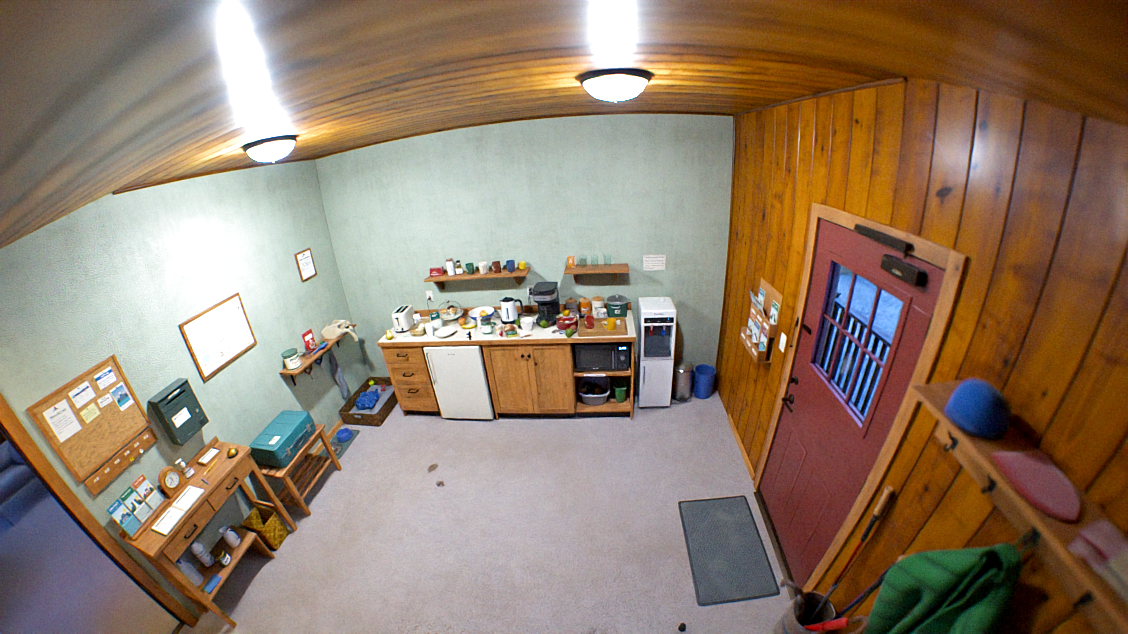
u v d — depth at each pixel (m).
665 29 0.669
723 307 3.606
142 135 0.377
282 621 1.714
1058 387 0.535
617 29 0.674
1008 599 0.518
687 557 2.244
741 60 1.146
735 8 0.398
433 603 1.992
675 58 1.190
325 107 1.293
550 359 3.333
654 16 0.506
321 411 3.336
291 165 2.813
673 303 3.393
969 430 0.680
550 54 1.115
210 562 1.695
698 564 2.178
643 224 3.317
